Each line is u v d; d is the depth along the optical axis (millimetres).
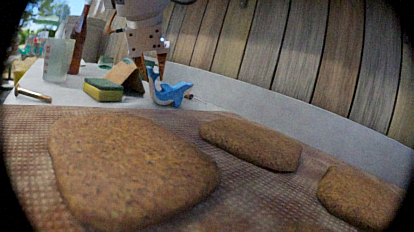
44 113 204
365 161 343
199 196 142
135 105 395
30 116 177
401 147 271
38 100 237
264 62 577
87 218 84
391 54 307
